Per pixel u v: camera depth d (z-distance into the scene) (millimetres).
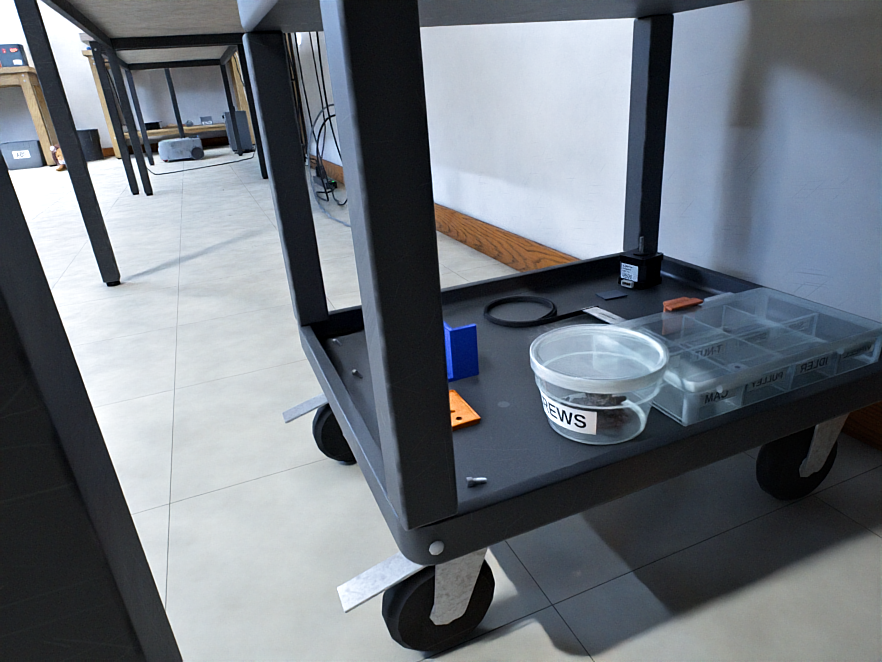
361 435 437
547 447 445
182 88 5803
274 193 595
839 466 626
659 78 721
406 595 419
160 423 818
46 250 1931
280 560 559
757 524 557
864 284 630
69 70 5412
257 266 1552
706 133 781
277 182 590
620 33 890
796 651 435
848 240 636
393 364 296
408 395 306
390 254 276
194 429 796
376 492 401
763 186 718
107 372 991
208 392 895
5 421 136
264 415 817
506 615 483
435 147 1673
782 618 461
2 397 134
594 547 545
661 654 441
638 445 400
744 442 432
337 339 671
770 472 552
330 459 707
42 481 144
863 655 428
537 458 433
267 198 2604
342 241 1744
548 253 1203
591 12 607
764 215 726
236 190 2910
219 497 655
